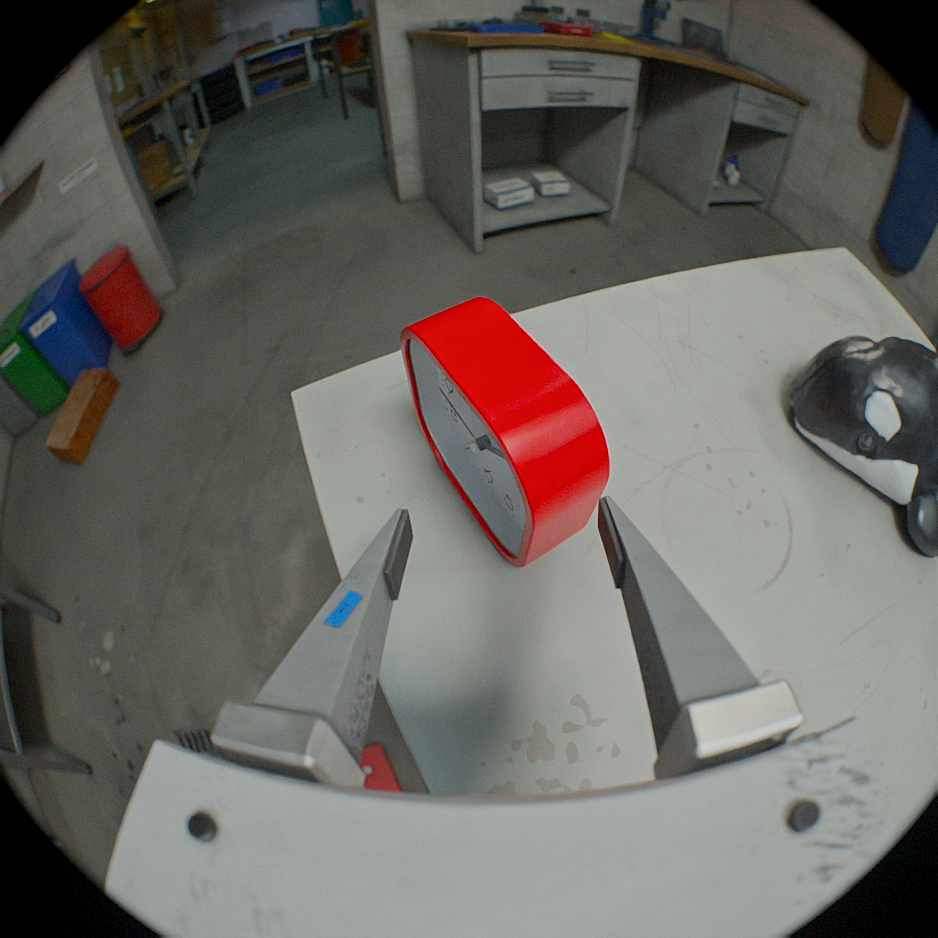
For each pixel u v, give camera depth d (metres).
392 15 1.016
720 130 1.380
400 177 1.726
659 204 1.855
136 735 0.759
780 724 0.056
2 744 0.378
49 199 0.871
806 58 0.942
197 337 1.453
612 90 1.106
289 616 0.956
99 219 1.130
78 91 0.572
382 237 1.690
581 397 0.161
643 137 1.853
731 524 0.247
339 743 0.075
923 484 0.207
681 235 1.705
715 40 1.252
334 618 0.102
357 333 1.397
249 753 0.064
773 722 0.057
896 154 0.859
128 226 1.252
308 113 3.064
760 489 0.258
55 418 1.314
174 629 0.924
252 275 1.624
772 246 1.732
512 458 0.152
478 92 1.029
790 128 1.359
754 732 0.057
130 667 0.857
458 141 1.268
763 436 0.278
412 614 0.229
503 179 1.756
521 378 0.164
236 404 1.274
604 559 0.241
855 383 0.220
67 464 1.190
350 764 0.077
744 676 0.071
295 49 3.346
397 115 1.451
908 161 0.773
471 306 0.187
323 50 3.512
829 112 1.090
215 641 0.917
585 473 0.164
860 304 0.371
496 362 0.168
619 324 0.332
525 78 1.006
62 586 0.954
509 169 1.819
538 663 0.214
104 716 0.768
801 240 1.801
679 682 0.074
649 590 0.101
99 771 0.668
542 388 0.161
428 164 1.635
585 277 1.519
